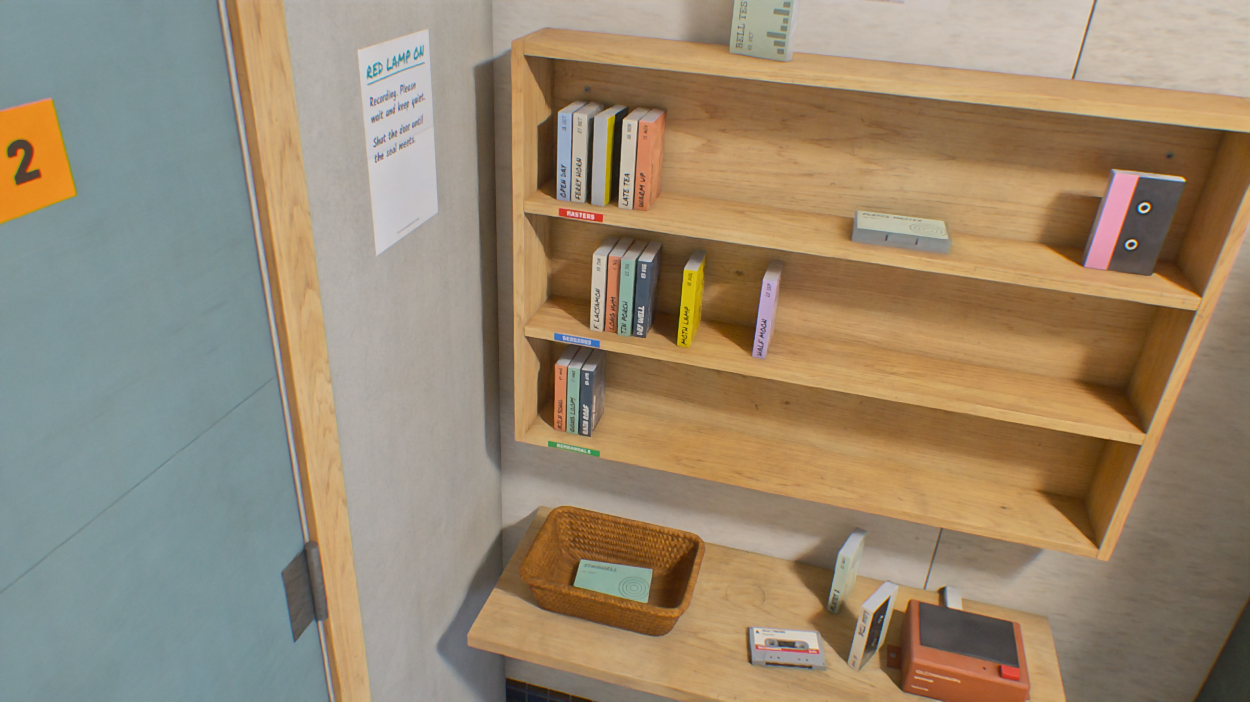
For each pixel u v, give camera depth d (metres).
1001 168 1.034
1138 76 0.963
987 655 1.150
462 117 1.083
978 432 1.196
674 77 1.087
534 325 1.185
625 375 1.305
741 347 1.160
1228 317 1.053
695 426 1.308
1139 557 1.229
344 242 0.871
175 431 0.682
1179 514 1.184
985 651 1.156
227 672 0.804
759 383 1.251
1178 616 1.256
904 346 1.168
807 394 1.239
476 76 1.101
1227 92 0.948
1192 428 1.126
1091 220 1.034
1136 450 1.044
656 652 1.209
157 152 0.615
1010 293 1.099
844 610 1.297
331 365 0.887
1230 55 0.932
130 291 0.613
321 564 0.910
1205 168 0.978
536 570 1.272
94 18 0.546
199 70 0.640
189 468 0.705
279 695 0.900
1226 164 0.937
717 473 1.209
